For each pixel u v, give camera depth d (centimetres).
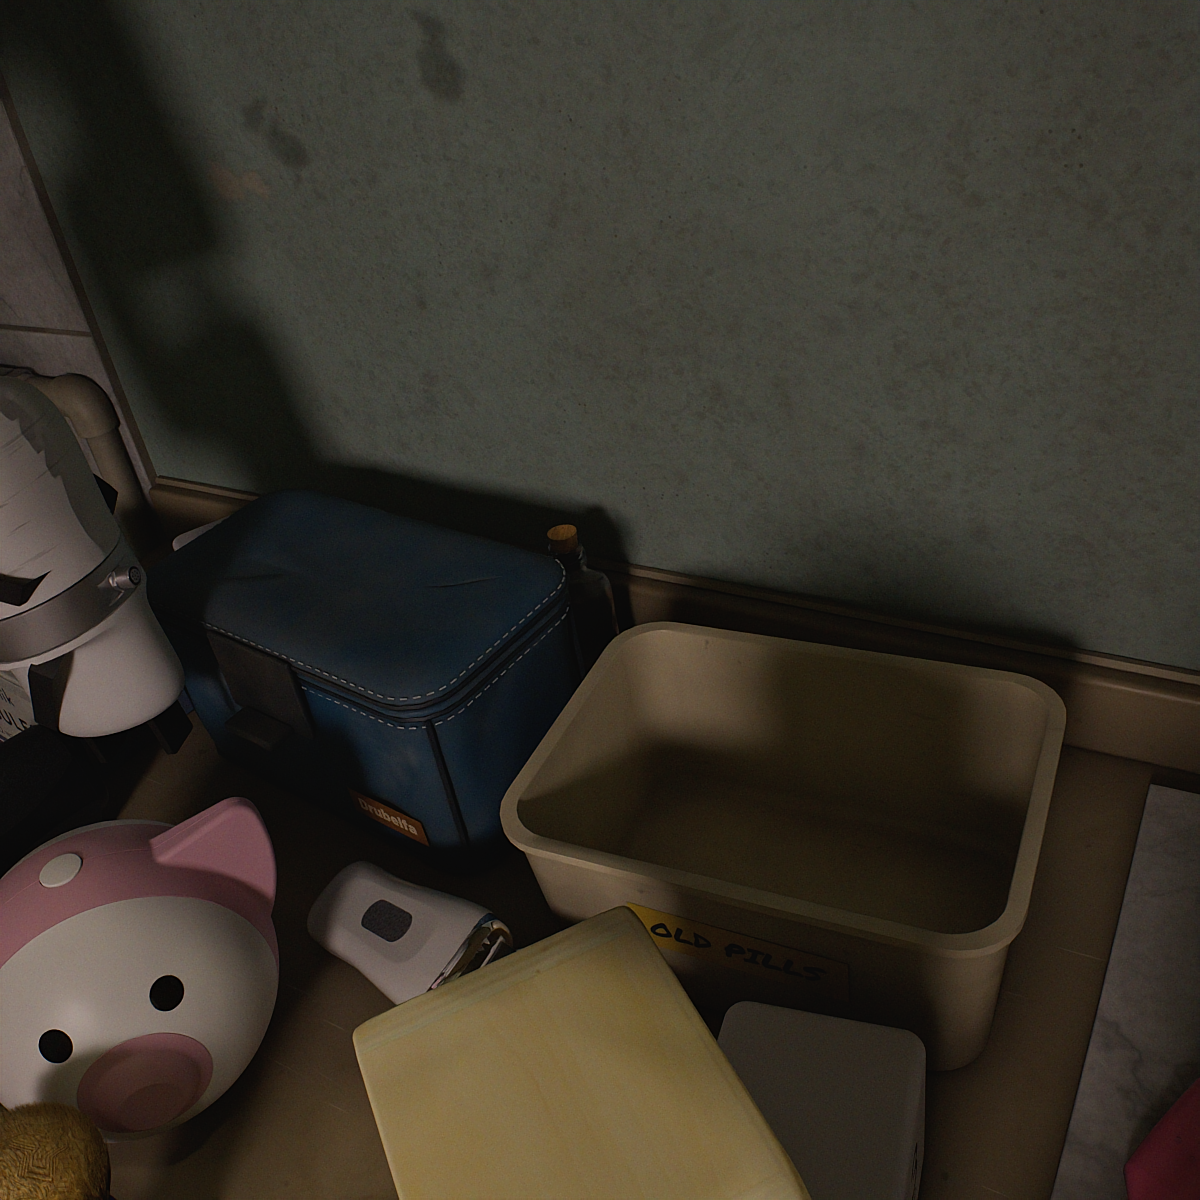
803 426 55.5
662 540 64.1
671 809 56.2
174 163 67.4
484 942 44.1
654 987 23.5
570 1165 20.6
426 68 55.2
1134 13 39.3
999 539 53.4
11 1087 39.8
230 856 44.2
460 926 44.9
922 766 51.0
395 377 67.8
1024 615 54.9
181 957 41.0
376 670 49.8
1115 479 49.0
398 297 64.2
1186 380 45.2
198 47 61.6
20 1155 34.1
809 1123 35.4
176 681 52.6
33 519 46.0
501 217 57.8
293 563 58.8
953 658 56.4
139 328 77.7
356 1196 42.6
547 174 55.0
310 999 50.5
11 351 85.9
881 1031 37.6
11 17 67.7
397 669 49.6
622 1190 20.0
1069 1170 38.7
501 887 54.2
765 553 60.9
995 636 55.9
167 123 65.9
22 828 56.0
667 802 56.6
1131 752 54.1
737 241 52.0
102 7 63.5
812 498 57.5
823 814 54.2
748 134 48.9
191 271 71.9
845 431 54.5
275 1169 44.0
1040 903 48.7
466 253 60.1
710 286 53.9
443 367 65.4
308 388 72.3
